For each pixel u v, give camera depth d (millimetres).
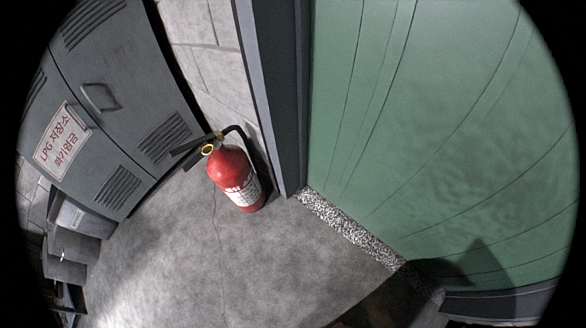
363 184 468
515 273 138
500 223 171
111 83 304
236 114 460
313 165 601
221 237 663
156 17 316
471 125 154
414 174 307
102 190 452
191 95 699
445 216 299
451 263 365
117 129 424
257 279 581
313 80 327
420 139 247
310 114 417
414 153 276
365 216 589
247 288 562
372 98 262
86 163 336
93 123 309
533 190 86
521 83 54
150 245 621
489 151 148
